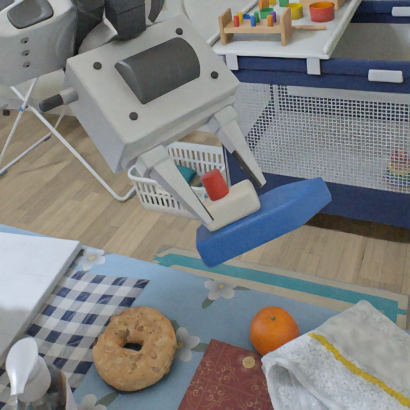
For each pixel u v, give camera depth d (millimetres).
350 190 1758
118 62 352
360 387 456
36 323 616
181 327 583
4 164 2763
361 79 1571
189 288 633
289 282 1755
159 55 356
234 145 373
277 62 1662
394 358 477
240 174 1939
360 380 461
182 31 395
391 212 1724
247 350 540
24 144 2938
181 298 621
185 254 1947
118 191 2389
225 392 502
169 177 343
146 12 426
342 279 1741
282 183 1871
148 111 346
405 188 1666
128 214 2223
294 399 465
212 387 509
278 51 1651
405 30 2108
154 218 2174
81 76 346
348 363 476
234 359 533
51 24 356
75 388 532
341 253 1849
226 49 1732
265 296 606
